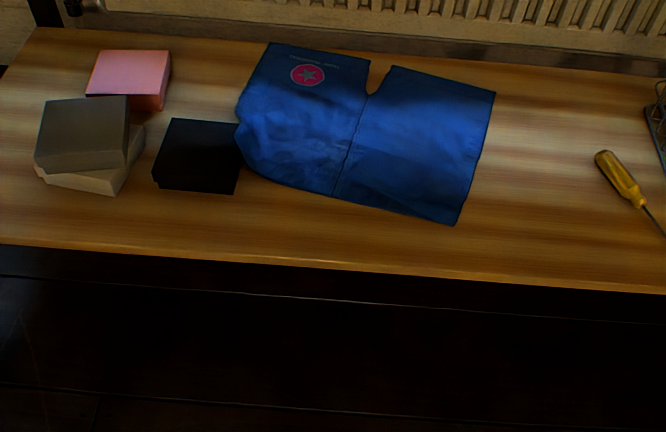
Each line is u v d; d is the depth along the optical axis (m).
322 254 0.538
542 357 0.716
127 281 0.750
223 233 0.547
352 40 0.927
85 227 0.542
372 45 0.932
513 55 0.933
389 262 0.537
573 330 0.742
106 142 0.537
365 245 0.548
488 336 0.730
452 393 0.681
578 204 0.596
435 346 0.717
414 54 0.942
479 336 0.729
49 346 0.687
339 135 0.637
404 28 0.814
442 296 0.763
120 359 0.683
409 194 0.589
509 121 0.671
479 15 0.800
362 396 0.672
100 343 0.694
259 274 0.768
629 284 0.538
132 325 0.711
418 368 0.698
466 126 0.658
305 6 0.795
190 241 0.539
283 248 0.540
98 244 0.532
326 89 0.685
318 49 0.736
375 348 0.711
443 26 0.808
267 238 0.546
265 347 0.703
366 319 0.735
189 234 0.544
